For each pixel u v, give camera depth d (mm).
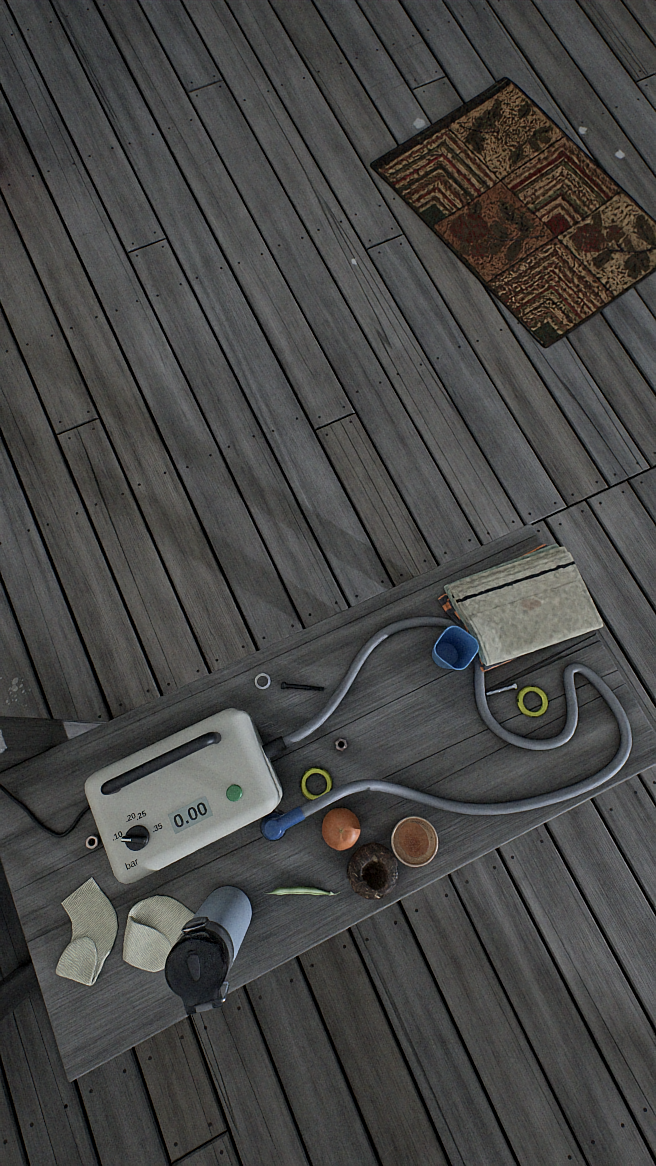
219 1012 1516
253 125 2175
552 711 1085
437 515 1831
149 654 1725
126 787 908
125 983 980
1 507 1829
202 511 1830
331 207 2096
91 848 1014
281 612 1757
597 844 1613
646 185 2121
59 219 2077
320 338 1974
